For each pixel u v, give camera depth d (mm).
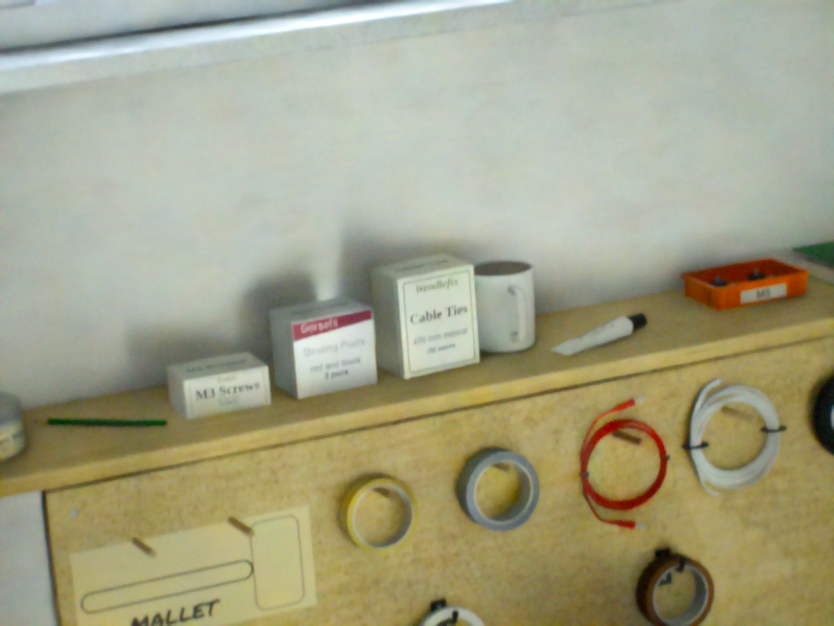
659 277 3178
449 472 3097
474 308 2911
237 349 2971
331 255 2993
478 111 3027
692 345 2936
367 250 3010
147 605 2975
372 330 2863
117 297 2898
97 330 2897
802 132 3214
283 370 2869
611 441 3179
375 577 3088
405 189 3012
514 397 3123
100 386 2914
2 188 2816
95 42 2897
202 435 2736
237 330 2966
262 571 3025
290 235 2966
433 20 2951
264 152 2930
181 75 2870
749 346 2965
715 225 3193
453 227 3048
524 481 3111
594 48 3070
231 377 2805
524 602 3181
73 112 2829
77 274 2873
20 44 2885
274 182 2943
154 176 2884
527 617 3187
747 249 3220
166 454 2702
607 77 3086
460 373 2893
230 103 2901
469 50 3005
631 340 2974
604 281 3147
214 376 2797
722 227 3198
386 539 3083
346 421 2779
